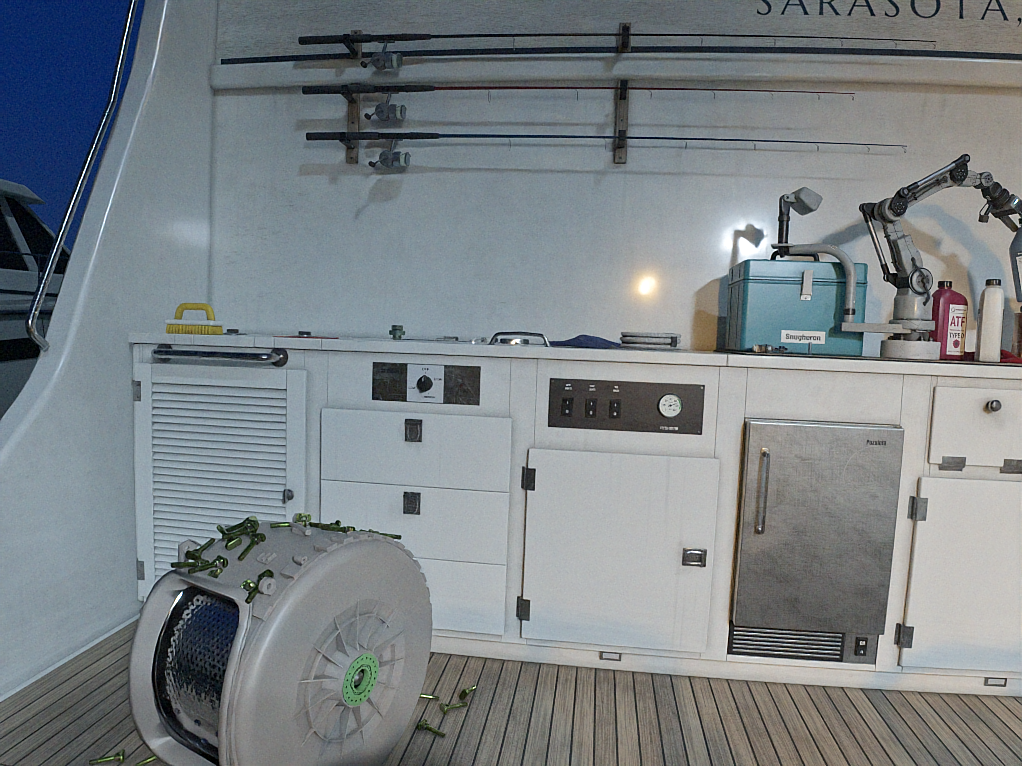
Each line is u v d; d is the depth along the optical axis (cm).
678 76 214.9
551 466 174.6
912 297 166.9
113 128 200.0
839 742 150.8
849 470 162.5
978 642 163.2
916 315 166.7
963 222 208.6
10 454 160.1
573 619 176.8
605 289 225.5
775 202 216.1
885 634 168.1
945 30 205.2
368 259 235.6
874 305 214.2
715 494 169.5
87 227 189.4
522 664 186.5
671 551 172.0
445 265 232.1
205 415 187.1
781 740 151.7
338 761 121.4
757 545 166.8
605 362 172.7
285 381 182.8
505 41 224.0
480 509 178.0
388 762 139.9
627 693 172.1
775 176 215.5
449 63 223.9
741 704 167.5
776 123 214.2
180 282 226.8
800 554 165.5
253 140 238.2
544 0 221.8
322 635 116.4
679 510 171.0
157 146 210.0
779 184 215.5
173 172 219.2
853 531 163.4
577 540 175.1
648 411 171.8
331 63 229.3
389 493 181.0
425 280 233.4
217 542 128.8
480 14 224.8
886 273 174.2
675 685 176.7
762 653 172.6
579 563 175.5
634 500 172.4
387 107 221.3
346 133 223.3
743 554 167.4
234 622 113.3
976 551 161.8
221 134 239.7
